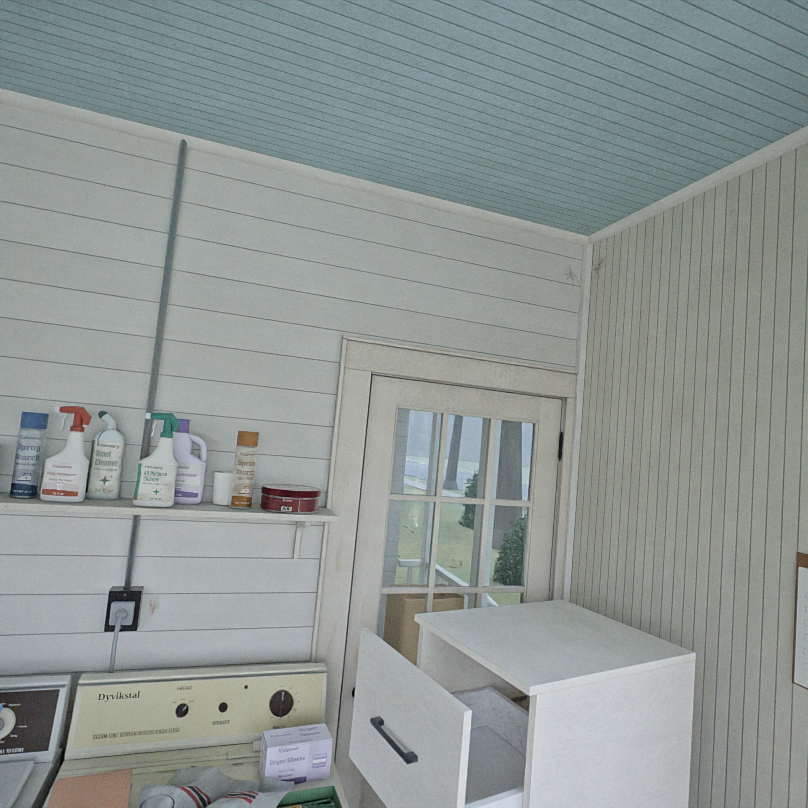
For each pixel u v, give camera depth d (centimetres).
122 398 167.6
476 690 153.5
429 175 186.1
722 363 161.0
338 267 192.2
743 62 121.5
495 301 212.7
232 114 160.2
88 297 165.6
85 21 127.4
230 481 169.4
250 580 178.0
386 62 132.0
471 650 125.1
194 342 175.2
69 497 148.0
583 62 126.0
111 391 166.7
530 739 109.3
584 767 115.8
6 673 154.8
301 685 163.0
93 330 165.7
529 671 115.9
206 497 174.5
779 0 104.7
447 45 124.5
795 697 131.4
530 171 177.3
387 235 198.8
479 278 210.8
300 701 161.4
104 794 112.4
